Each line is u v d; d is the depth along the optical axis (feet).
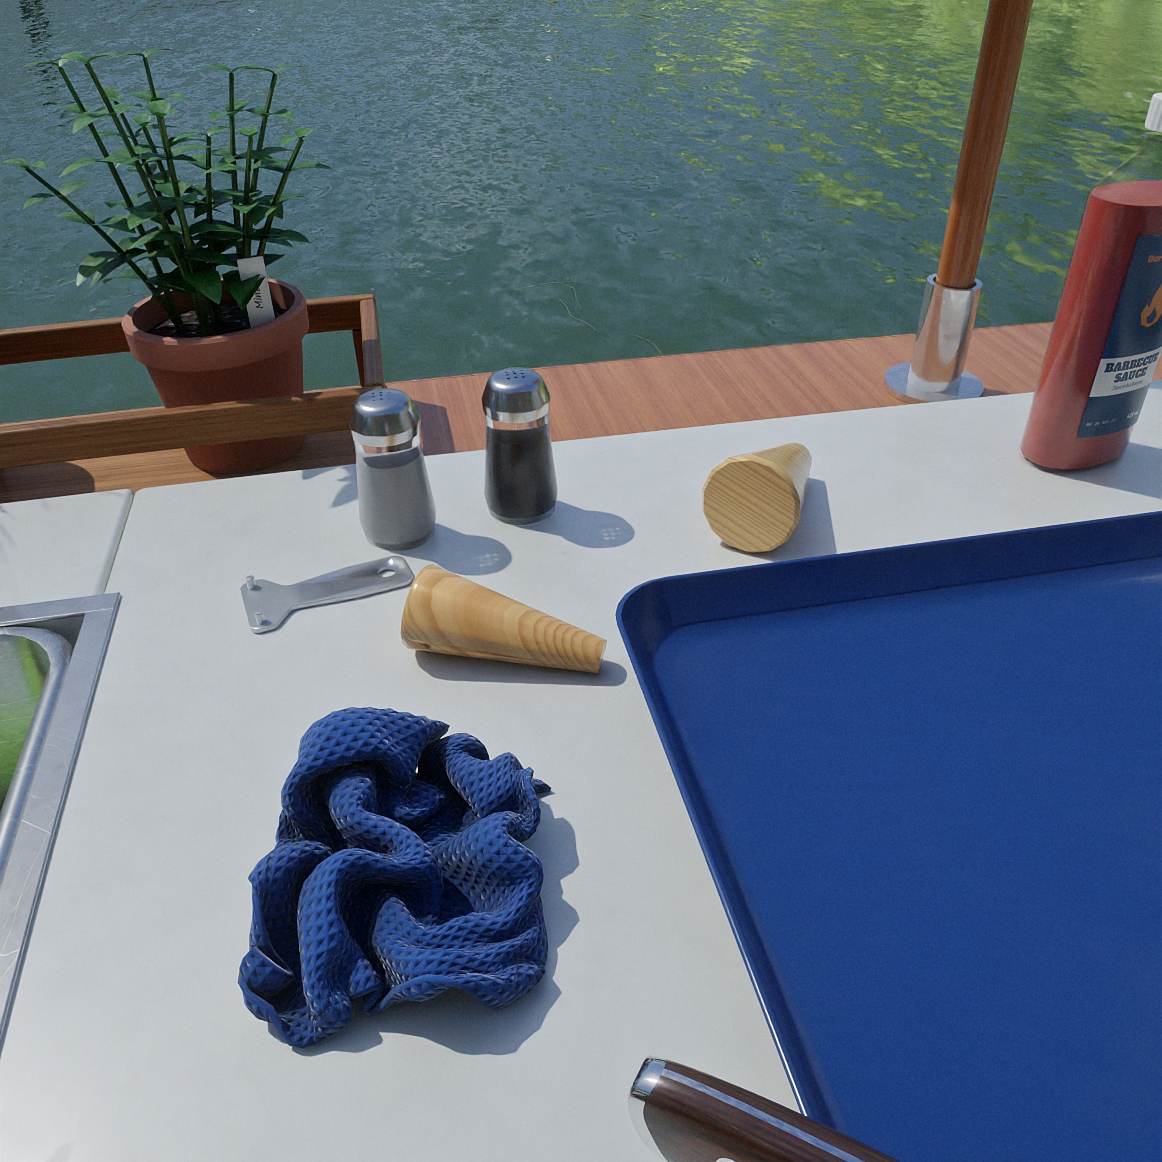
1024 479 1.911
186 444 1.968
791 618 1.536
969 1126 0.918
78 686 1.441
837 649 1.490
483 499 1.869
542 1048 1.000
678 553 1.717
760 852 1.186
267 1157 0.912
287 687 1.448
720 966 1.074
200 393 2.051
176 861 1.194
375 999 1.009
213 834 1.228
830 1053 0.981
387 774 1.195
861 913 1.114
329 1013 0.982
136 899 1.149
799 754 1.316
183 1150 0.917
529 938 1.058
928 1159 0.895
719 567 1.682
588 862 1.190
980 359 2.771
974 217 2.299
